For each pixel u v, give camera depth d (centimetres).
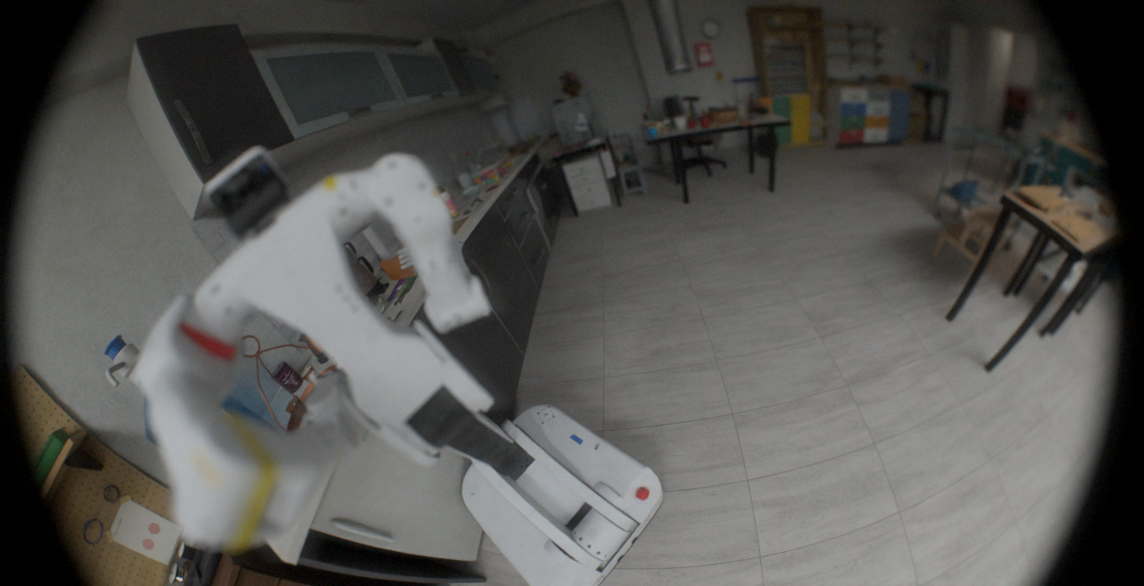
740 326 139.4
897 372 79.2
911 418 63.2
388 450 72.0
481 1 186.8
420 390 48.5
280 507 18.1
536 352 179.4
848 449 72.4
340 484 53.1
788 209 199.2
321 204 32.9
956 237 79.8
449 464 95.2
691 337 147.0
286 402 73.1
